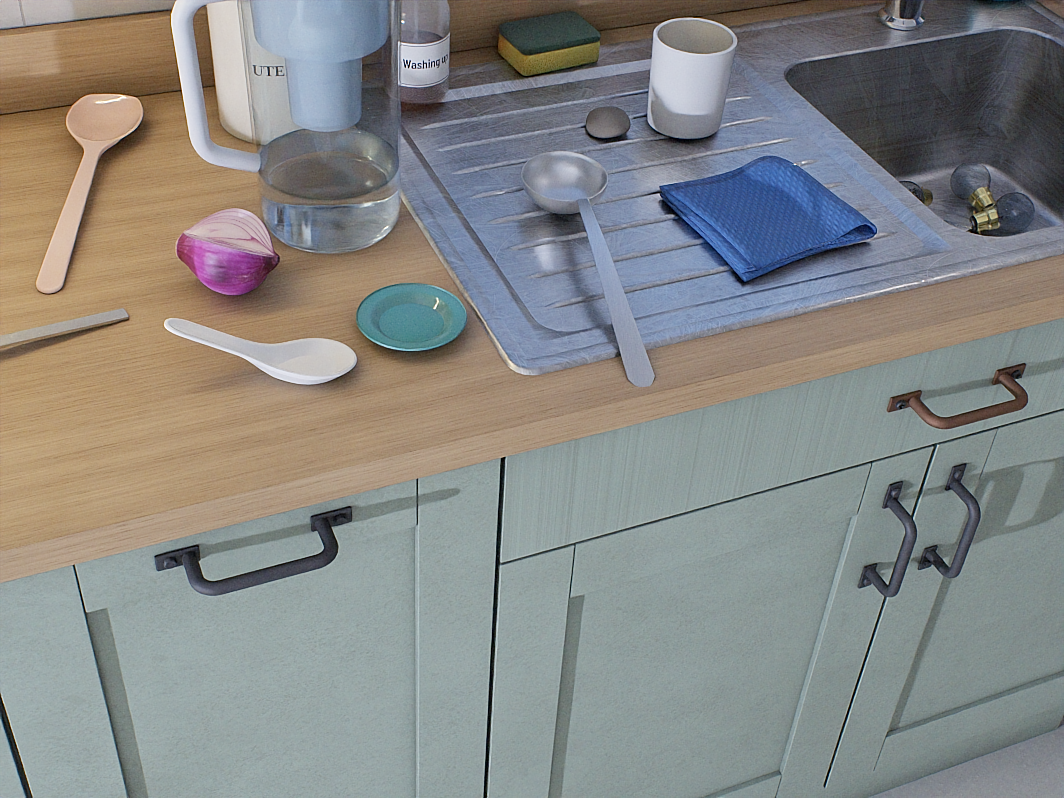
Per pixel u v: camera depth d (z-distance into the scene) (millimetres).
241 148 1320
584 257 1219
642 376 1087
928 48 1580
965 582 1516
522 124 1392
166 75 1380
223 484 974
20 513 943
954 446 1327
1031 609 1617
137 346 1086
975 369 1261
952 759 1886
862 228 1262
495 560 1161
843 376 1191
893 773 1840
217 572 1038
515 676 1277
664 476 1179
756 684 1476
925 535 1408
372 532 1078
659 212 1281
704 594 1329
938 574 1468
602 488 1156
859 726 1616
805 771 1634
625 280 1196
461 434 1027
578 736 1399
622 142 1370
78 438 1002
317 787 1274
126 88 1372
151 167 1285
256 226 1130
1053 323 1264
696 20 1374
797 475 1255
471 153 1344
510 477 1102
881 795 1863
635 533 1213
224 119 1332
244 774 1218
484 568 1161
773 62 1510
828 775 1669
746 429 1184
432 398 1057
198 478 978
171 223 1218
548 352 1104
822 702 1544
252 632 1106
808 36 1563
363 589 1127
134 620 1045
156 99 1382
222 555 1029
